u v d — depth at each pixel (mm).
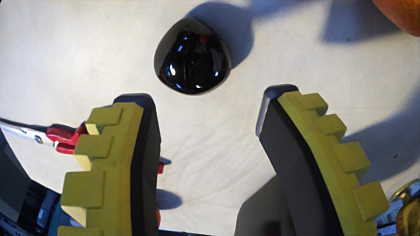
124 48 109
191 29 85
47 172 226
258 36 102
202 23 89
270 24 98
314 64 110
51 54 109
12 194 1579
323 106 62
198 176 189
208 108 136
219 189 203
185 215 257
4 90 130
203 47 86
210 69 93
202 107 135
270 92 67
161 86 126
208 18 98
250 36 103
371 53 99
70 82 125
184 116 141
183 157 171
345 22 90
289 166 59
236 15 96
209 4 93
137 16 97
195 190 207
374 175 192
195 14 96
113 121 53
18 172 1786
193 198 220
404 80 107
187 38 84
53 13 90
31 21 91
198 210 242
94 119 54
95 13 94
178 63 88
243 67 115
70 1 87
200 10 95
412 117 130
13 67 114
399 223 201
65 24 96
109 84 126
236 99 130
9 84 125
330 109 131
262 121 74
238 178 188
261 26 99
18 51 105
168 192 214
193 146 161
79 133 147
